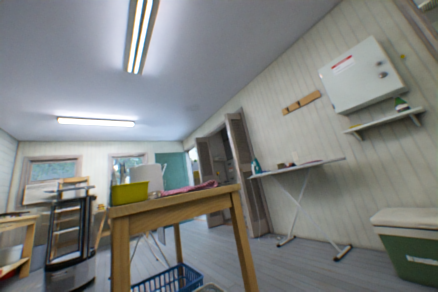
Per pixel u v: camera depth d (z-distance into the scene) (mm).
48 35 1524
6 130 2927
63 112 2714
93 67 1959
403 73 1337
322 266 1369
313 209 1915
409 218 1062
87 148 3936
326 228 1798
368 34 1520
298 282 1227
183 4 1476
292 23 1865
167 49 1901
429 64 1228
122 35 1649
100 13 1427
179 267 1354
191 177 5011
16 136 3192
